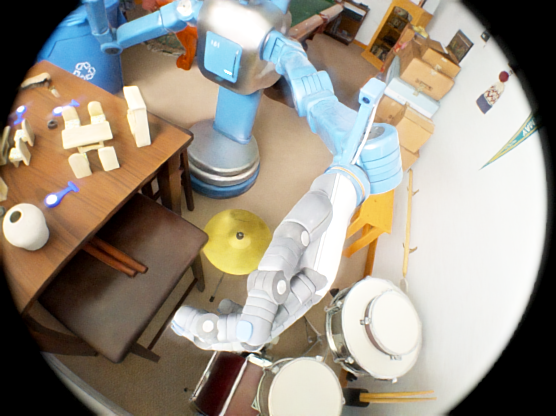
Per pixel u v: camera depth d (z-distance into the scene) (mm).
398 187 1951
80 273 633
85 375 966
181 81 2369
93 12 805
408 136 1668
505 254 753
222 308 262
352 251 1678
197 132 1646
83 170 600
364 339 774
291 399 672
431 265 1125
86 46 1327
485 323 693
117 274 665
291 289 194
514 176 860
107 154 606
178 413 1007
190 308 190
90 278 634
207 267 1444
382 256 1633
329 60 3734
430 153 1698
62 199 566
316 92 611
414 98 1846
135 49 2492
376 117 2135
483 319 710
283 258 183
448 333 822
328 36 4457
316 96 592
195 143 1586
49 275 468
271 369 735
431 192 1447
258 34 926
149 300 660
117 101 804
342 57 3991
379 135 304
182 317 183
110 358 549
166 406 1009
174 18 1001
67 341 698
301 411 659
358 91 3381
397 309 811
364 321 774
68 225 538
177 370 1112
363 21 4337
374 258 1724
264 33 929
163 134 779
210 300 1330
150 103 2075
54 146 638
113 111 774
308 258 206
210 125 1720
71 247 515
